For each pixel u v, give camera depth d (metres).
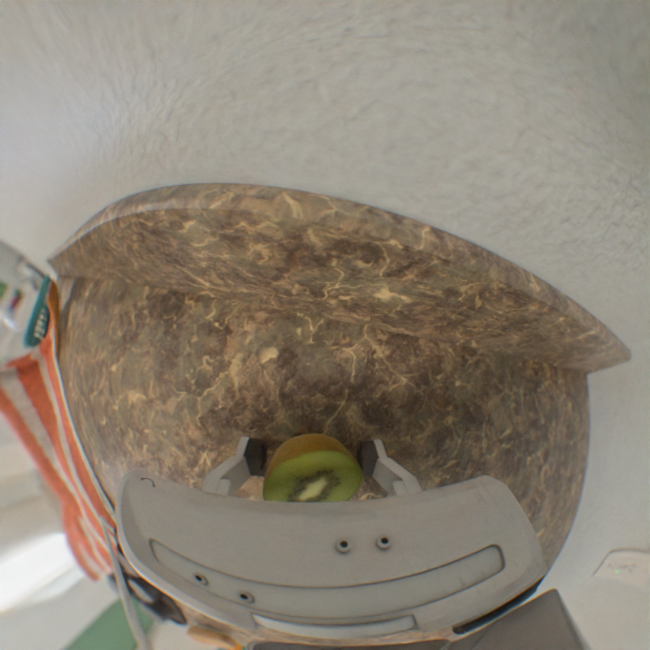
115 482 0.058
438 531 0.066
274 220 0.077
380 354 0.172
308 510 0.070
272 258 0.100
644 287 0.076
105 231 0.051
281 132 0.054
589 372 0.252
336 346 0.164
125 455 0.081
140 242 0.076
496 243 0.098
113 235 0.060
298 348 0.156
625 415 0.169
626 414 0.167
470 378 0.189
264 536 0.053
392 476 0.105
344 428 0.147
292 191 0.075
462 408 0.177
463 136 0.052
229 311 0.148
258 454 0.099
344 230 0.082
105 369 0.094
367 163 0.069
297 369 0.151
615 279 0.089
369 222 0.081
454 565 0.051
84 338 0.082
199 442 0.114
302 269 0.108
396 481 0.098
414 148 0.061
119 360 0.104
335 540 0.059
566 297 0.115
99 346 0.094
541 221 0.077
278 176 0.074
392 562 0.052
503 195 0.071
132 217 0.056
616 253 0.070
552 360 0.209
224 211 0.070
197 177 0.066
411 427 0.160
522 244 0.094
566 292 0.121
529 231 0.085
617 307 0.115
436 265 0.096
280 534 0.056
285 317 0.160
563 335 0.145
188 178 0.064
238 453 0.095
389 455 0.149
